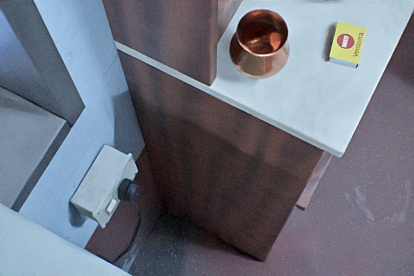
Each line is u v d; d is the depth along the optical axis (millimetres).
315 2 854
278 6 852
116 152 1005
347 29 825
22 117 818
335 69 823
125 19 756
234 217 1419
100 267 598
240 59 774
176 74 831
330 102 809
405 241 1756
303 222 1772
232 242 1704
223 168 1113
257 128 858
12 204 783
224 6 774
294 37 838
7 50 668
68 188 960
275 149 896
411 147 1841
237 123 880
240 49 769
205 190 1328
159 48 782
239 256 1742
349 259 1740
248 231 1477
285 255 1743
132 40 802
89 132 930
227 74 821
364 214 1779
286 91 814
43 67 687
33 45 644
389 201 1791
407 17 847
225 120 893
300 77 820
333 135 795
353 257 1742
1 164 798
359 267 1733
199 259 1739
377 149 1839
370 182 1808
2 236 607
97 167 997
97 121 940
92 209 976
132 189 1014
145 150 1287
